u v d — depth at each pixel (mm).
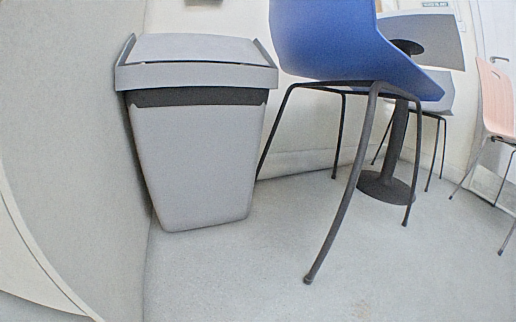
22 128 62
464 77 480
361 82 307
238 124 399
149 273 320
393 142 646
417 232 396
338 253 389
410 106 700
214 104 360
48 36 67
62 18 77
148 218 476
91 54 166
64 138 127
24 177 64
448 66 406
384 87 261
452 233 321
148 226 457
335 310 242
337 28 247
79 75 146
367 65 264
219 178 439
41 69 73
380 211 543
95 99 200
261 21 579
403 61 198
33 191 73
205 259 382
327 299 271
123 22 263
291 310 258
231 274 345
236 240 450
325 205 608
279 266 367
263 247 427
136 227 347
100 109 220
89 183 178
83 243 135
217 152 409
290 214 563
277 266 367
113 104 275
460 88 546
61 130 121
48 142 99
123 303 174
